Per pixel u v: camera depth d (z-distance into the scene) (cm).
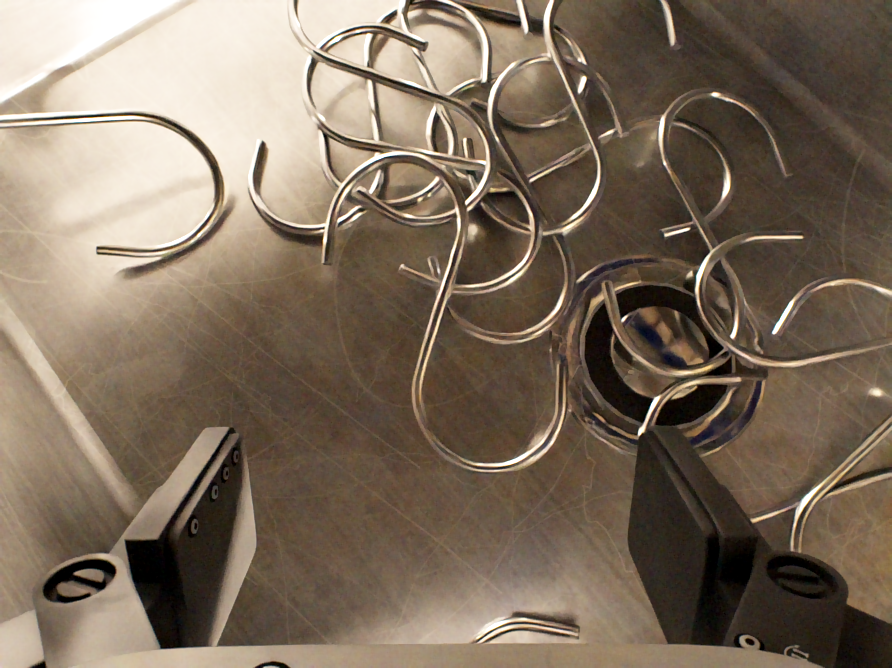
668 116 29.4
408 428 26.5
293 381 26.9
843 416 26.9
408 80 31.2
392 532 25.3
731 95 30.2
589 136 28.8
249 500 14.1
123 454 26.0
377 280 28.3
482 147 30.3
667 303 28.2
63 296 27.8
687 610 11.1
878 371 27.5
